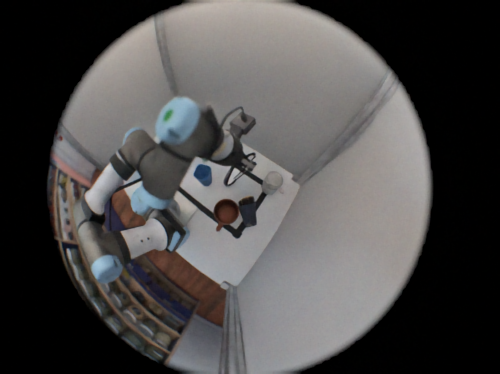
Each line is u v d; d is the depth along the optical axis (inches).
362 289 2.14
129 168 7.05
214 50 10.05
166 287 37.77
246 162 12.10
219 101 19.12
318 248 7.54
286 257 11.19
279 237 17.17
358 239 4.37
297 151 18.77
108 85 7.28
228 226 20.56
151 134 24.37
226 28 6.24
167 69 14.85
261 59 9.33
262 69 10.56
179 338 13.46
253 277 14.67
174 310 25.06
